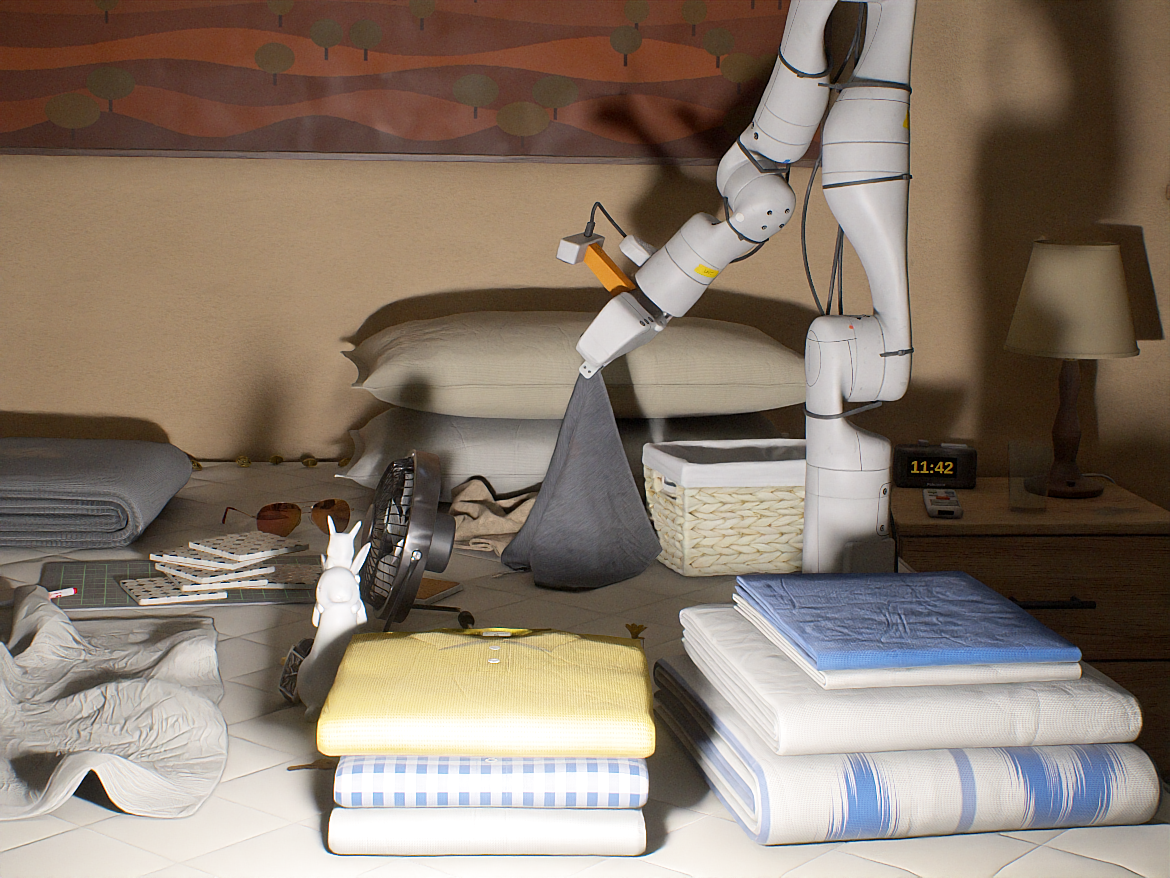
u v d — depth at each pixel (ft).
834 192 7.020
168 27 10.363
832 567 7.108
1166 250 11.191
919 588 5.934
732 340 9.472
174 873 4.918
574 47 10.593
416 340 9.402
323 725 5.033
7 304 10.583
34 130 10.373
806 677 5.377
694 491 8.036
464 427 9.474
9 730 5.966
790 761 5.169
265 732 6.038
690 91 10.691
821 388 7.027
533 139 10.645
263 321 10.735
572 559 8.088
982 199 11.038
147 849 5.073
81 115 10.386
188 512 9.274
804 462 8.153
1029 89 10.971
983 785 5.185
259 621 7.337
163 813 5.307
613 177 10.810
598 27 10.590
